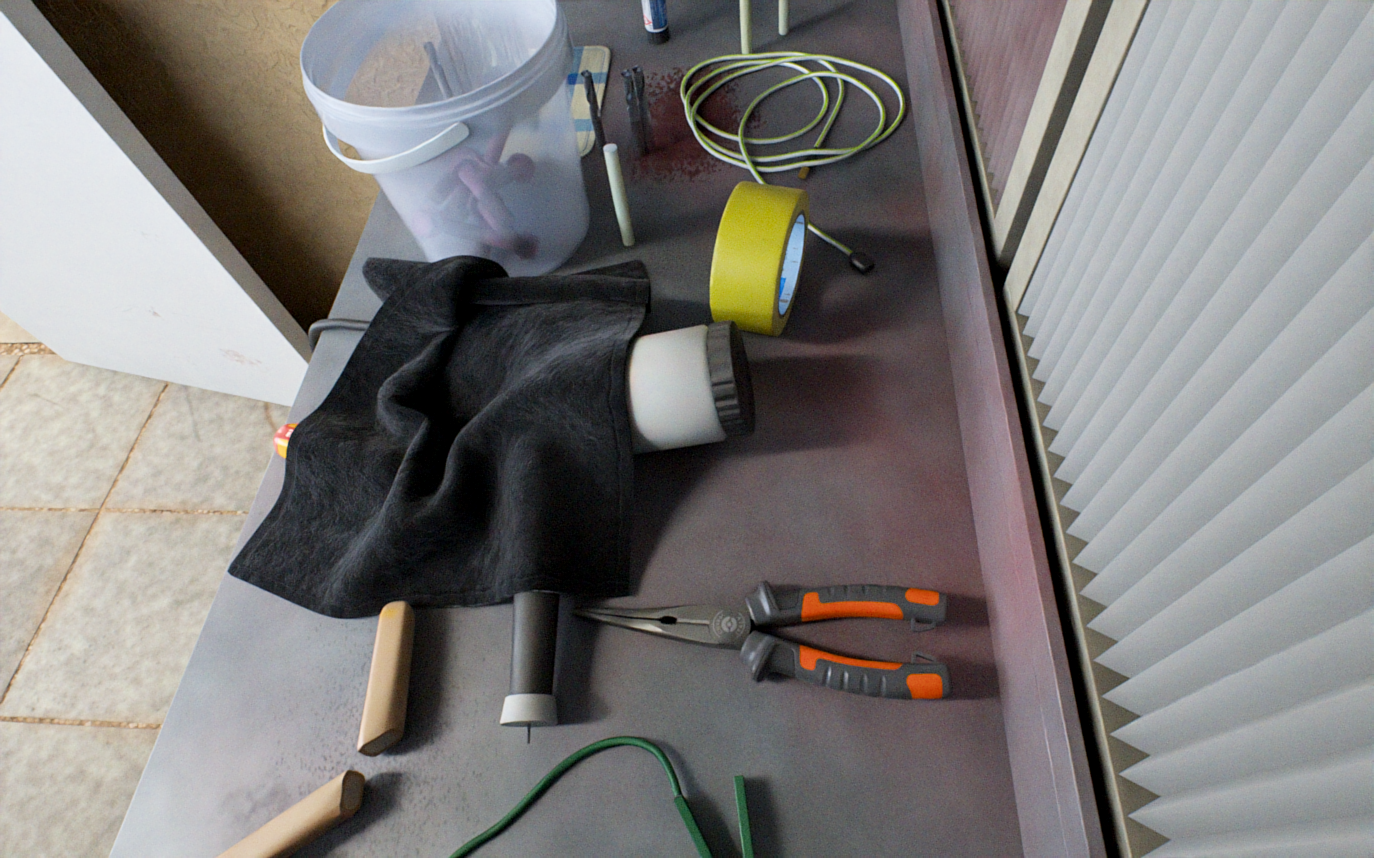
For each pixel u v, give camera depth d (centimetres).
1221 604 27.7
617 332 52.9
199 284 127.0
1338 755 22.4
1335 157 21.4
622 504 50.8
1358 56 20.6
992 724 44.3
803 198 55.5
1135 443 34.3
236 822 44.9
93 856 118.7
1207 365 27.2
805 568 50.3
